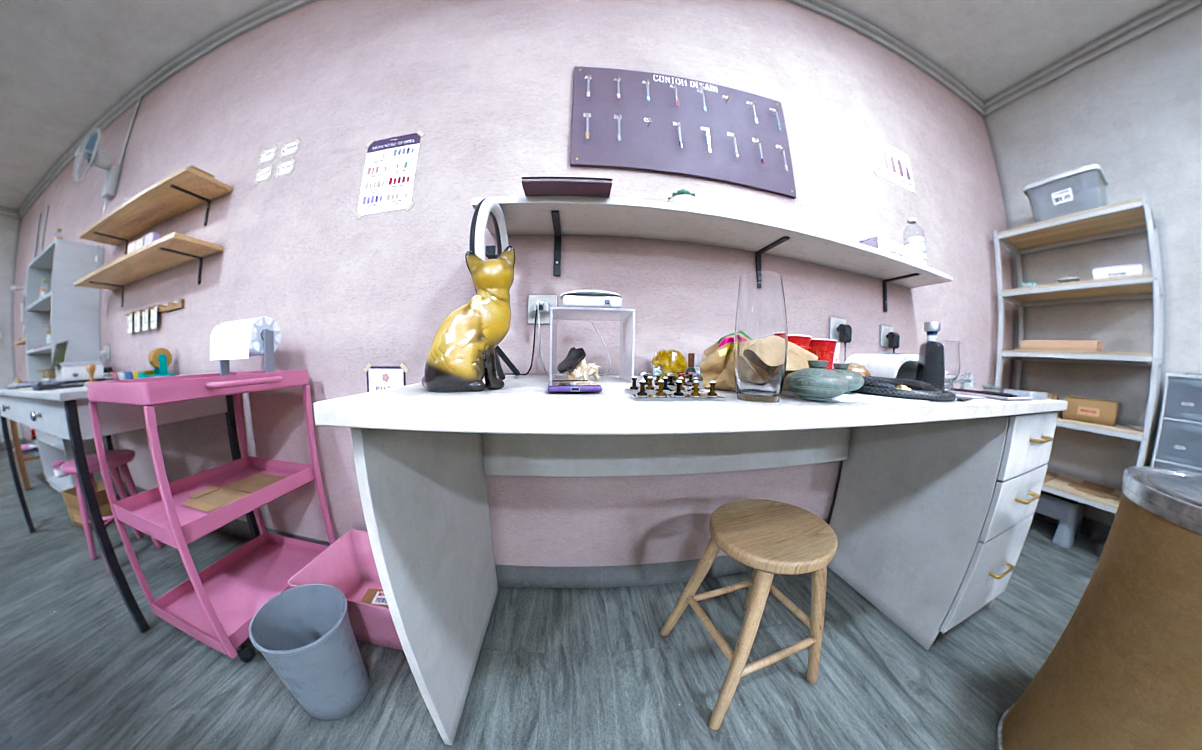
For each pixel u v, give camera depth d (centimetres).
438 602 48.3
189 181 55.6
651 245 85.5
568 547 94.8
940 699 32.8
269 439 84.8
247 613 50.4
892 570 66.5
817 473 97.5
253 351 64.1
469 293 84.3
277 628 41.8
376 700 45.7
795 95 80.6
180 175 50.8
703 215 66.7
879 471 78.4
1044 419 39.0
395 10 66.8
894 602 62.5
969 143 85.1
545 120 78.9
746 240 78.7
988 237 92.0
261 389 60.1
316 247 78.7
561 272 85.1
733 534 56.8
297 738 30.4
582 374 61.1
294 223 76.8
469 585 66.2
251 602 54.5
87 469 27.1
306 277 79.7
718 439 89.1
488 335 41.4
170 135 61.4
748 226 69.4
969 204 89.3
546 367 88.0
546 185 59.3
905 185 86.6
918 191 87.3
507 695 54.3
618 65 77.1
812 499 98.7
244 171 71.3
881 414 31.4
